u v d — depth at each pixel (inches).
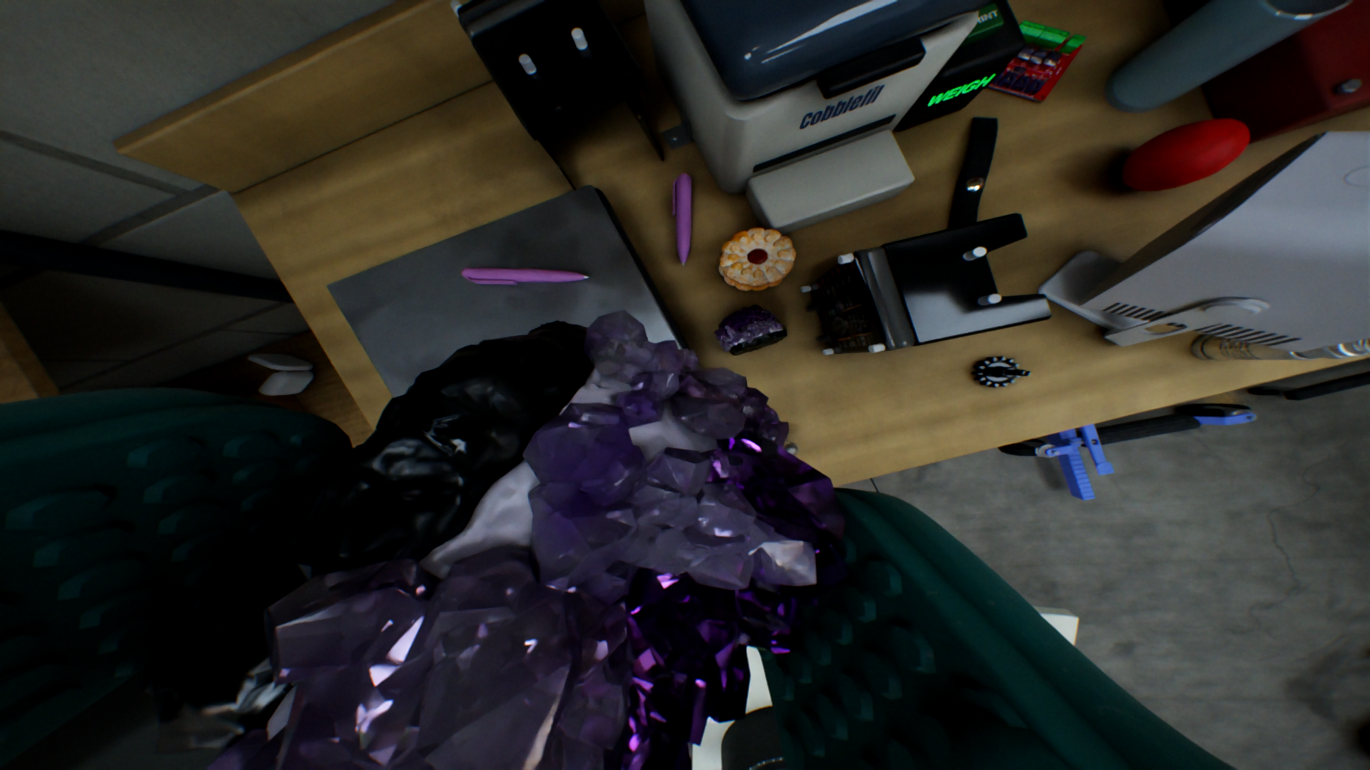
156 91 10.08
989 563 46.99
